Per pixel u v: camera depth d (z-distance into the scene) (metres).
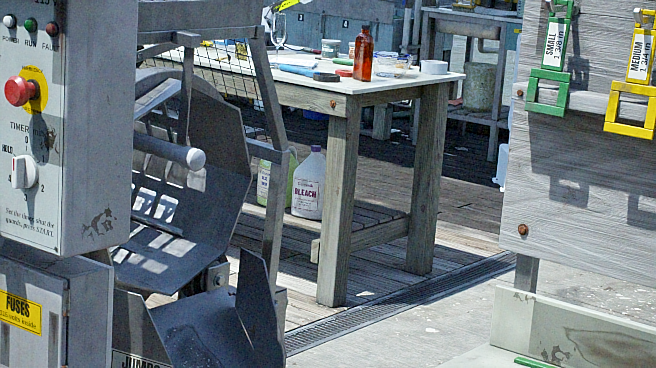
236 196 2.504
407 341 4.364
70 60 1.662
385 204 6.320
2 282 1.865
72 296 1.799
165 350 2.188
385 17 7.830
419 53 8.016
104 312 1.859
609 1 1.713
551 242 1.821
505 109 7.942
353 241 4.837
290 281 4.942
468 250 5.586
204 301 2.503
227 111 2.433
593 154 1.760
